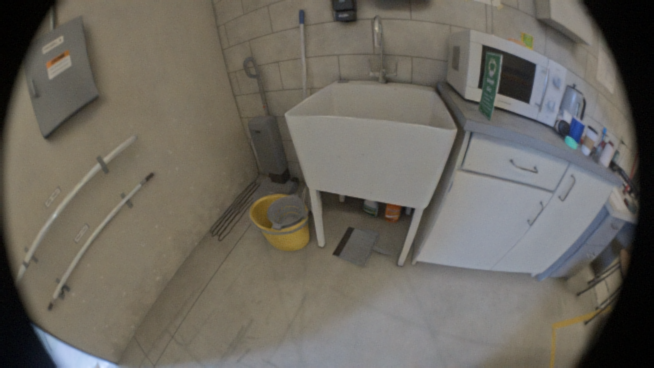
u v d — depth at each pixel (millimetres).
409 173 589
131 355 487
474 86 464
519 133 337
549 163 327
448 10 529
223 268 1114
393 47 790
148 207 883
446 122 546
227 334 768
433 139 476
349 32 819
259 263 1136
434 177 558
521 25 348
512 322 506
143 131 784
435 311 748
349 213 1379
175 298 915
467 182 541
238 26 966
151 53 663
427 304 792
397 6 629
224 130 1395
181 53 851
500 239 602
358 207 1412
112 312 528
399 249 1094
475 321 622
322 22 824
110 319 494
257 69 1097
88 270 448
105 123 544
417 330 697
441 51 693
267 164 1449
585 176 225
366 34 796
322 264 1095
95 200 541
